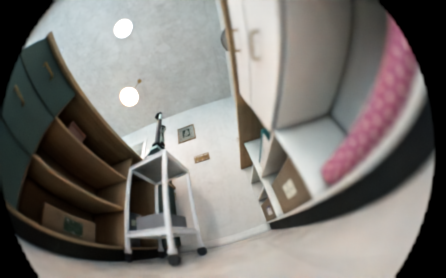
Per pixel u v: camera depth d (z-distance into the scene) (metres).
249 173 1.639
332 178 0.300
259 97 0.548
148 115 2.644
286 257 0.216
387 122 0.093
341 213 0.250
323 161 0.416
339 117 0.476
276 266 0.188
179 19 1.363
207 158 1.934
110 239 0.596
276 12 0.193
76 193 0.432
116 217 0.704
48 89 0.214
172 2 1.081
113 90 1.908
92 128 0.678
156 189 1.157
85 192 0.455
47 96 0.217
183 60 1.971
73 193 0.424
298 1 0.143
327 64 0.311
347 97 0.380
